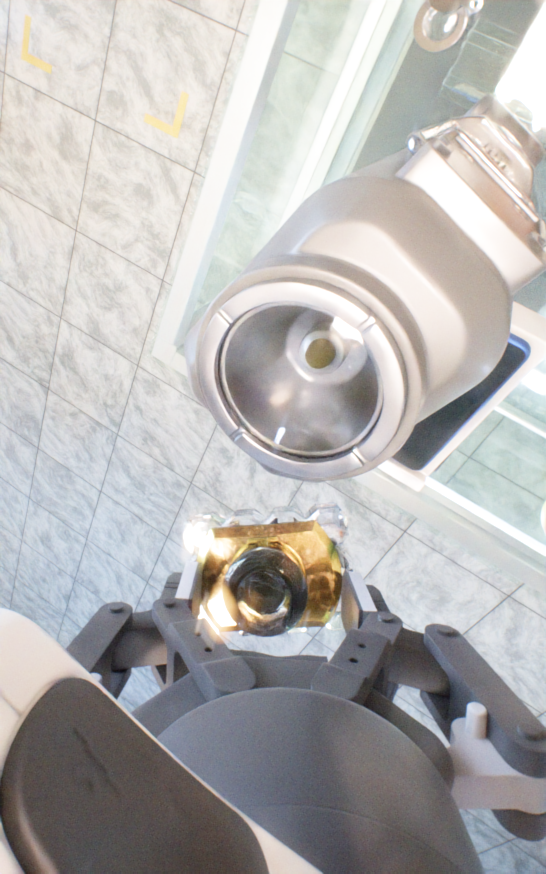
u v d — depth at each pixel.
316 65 1.226
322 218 0.081
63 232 1.756
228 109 0.424
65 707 0.052
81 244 1.744
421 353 0.080
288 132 1.314
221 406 0.094
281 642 2.153
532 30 0.659
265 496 1.857
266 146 1.352
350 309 0.076
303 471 0.092
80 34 1.443
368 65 0.571
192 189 1.490
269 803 0.086
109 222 1.659
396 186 0.079
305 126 1.291
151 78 1.408
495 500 1.485
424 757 0.110
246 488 1.880
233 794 0.089
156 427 1.948
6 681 0.051
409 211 0.078
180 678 0.175
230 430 0.095
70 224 1.729
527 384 1.318
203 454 1.902
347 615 0.224
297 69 1.246
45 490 2.432
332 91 1.234
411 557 1.693
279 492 1.821
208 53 1.318
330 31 1.185
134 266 1.688
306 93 1.260
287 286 0.079
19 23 1.508
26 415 2.258
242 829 0.057
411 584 1.739
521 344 0.343
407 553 1.693
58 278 1.851
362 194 0.080
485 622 1.674
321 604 0.236
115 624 0.184
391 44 0.717
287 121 1.305
